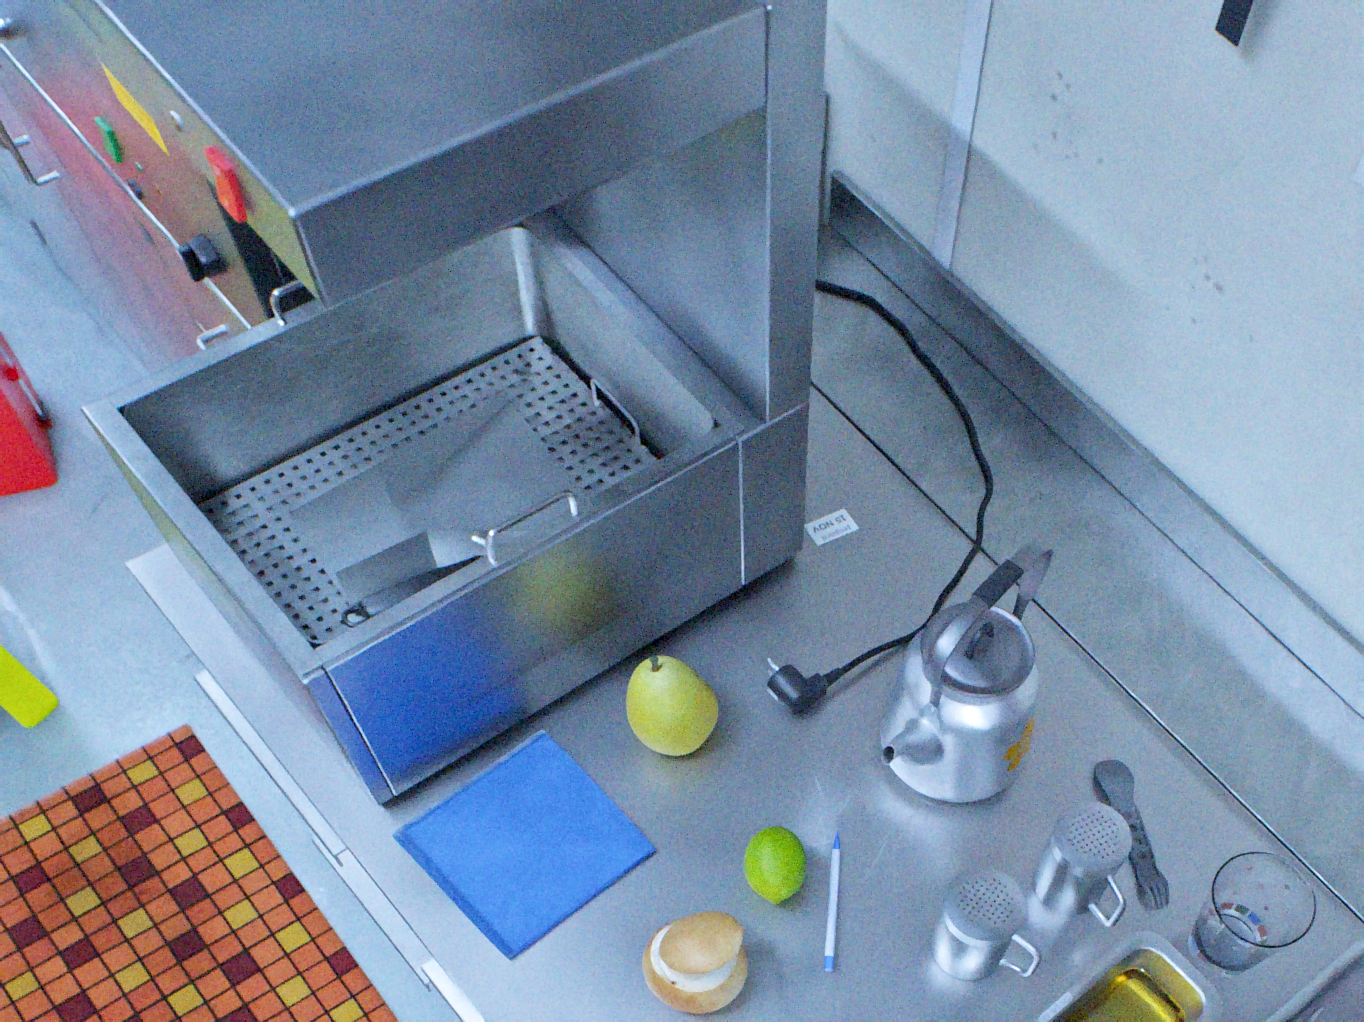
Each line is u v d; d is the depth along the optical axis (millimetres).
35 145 1607
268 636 922
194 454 1055
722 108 773
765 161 830
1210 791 1185
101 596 2062
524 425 1150
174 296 1493
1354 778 1205
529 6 720
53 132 1465
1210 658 1242
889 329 1364
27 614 2037
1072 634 1237
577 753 1137
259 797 1957
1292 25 894
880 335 1359
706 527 1091
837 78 1281
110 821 1914
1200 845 1162
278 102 674
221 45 685
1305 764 1206
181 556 1084
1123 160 1072
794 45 772
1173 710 1215
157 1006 1817
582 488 1131
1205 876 1151
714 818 1126
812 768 1154
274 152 660
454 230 715
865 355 1347
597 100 712
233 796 1948
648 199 971
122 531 2111
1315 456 1102
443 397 1154
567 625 1066
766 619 1210
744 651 1194
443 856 1080
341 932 1888
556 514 1116
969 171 1217
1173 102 1003
